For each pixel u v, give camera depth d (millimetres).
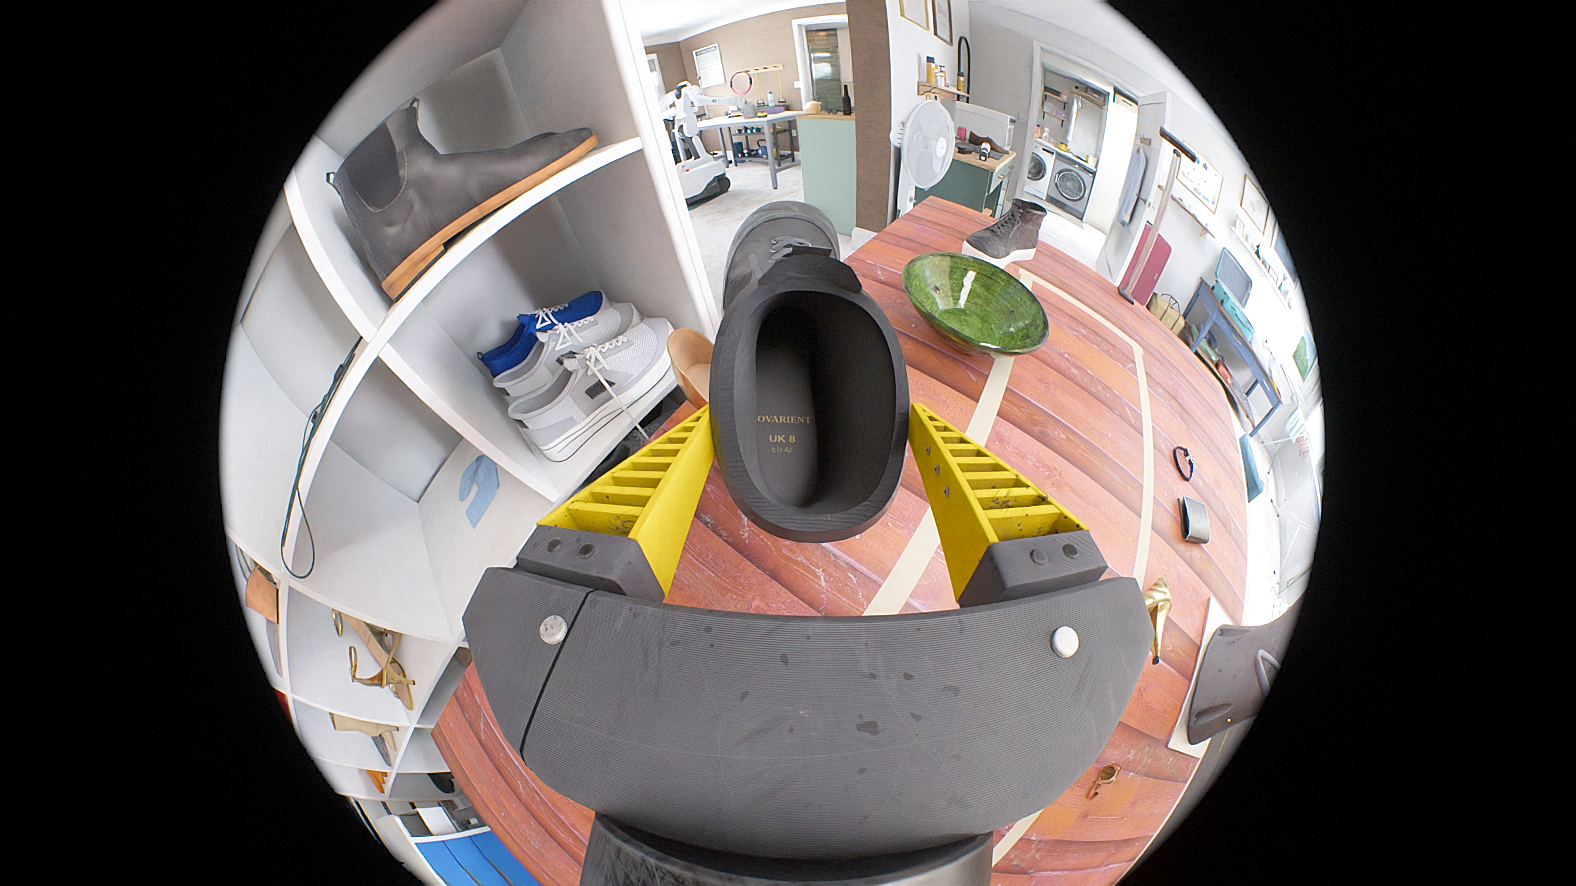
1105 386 408
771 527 119
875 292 565
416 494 484
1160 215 270
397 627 217
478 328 494
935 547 339
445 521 442
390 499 374
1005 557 58
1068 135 1727
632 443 771
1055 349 460
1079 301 529
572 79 187
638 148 256
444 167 125
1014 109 1341
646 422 895
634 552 71
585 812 198
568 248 573
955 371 456
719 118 2742
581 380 425
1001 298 459
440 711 325
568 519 84
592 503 84
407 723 204
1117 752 127
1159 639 151
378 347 144
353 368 123
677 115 2137
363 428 316
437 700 344
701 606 339
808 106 1399
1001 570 57
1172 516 266
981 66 1148
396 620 222
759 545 367
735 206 2642
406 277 158
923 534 348
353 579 173
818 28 2443
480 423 316
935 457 101
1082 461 353
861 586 331
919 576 326
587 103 222
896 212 1697
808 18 1439
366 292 126
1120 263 1267
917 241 663
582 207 435
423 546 409
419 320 280
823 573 343
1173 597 206
